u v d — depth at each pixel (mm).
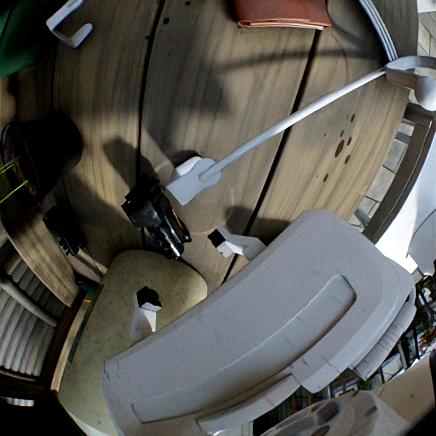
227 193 174
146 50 97
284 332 58
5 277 174
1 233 185
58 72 91
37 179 84
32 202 106
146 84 114
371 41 69
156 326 149
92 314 139
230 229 202
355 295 53
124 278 184
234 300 76
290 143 140
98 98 117
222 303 77
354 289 54
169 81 114
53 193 184
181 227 194
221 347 62
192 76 112
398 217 208
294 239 84
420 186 168
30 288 276
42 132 85
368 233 277
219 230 125
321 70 100
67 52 80
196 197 178
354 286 55
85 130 134
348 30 70
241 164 155
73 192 181
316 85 108
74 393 50
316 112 122
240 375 51
